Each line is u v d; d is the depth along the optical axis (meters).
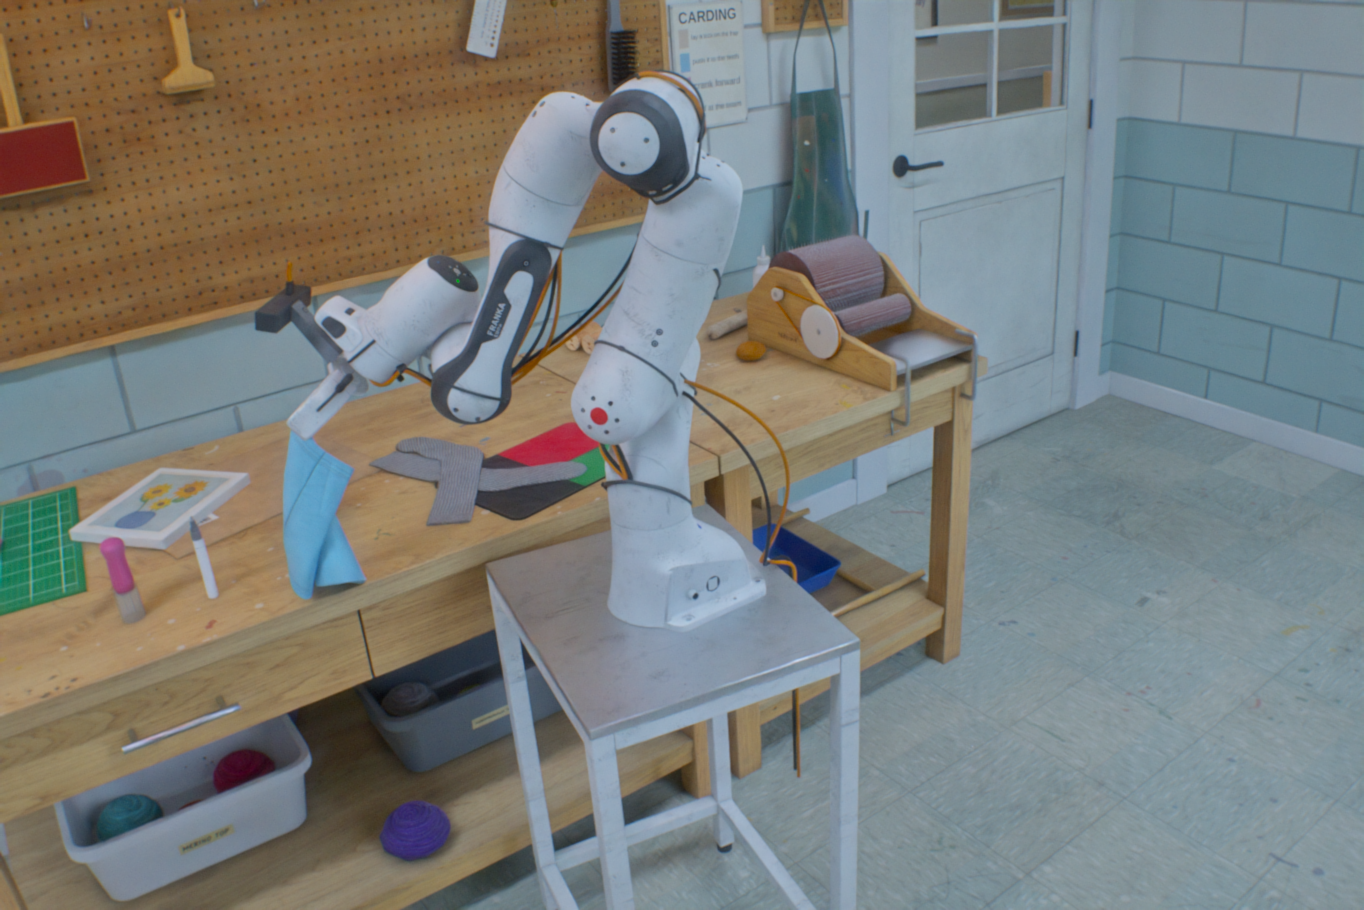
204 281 2.051
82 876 1.864
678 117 1.203
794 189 2.815
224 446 2.123
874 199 3.033
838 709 1.472
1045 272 3.631
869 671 2.590
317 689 1.630
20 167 1.765
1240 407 3.620
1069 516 3.213
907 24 2.947
